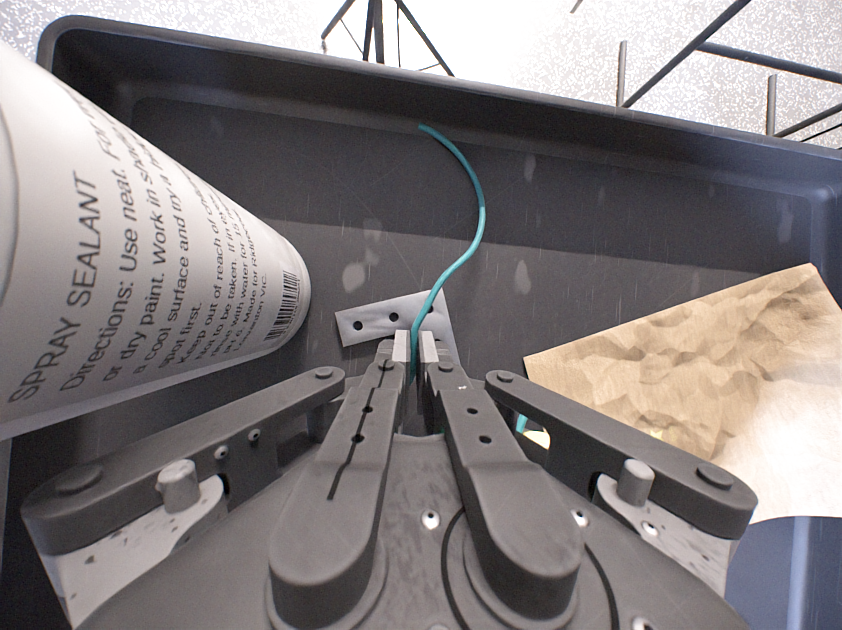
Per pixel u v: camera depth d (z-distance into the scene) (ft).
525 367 0.546
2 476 0.360
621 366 0.565
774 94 3.919
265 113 0.495
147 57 0.419
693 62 3.859
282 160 0.498
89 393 0.165
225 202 0.281
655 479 0.182
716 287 0.597
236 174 0.489
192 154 0.481
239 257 0.262
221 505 0.174
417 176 0.525
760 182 0.606
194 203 0.214
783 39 4.040
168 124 0.477
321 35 3.210
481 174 0.539
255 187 0.492
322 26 3.289
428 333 0.421
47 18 2.957
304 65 0.414
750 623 0.599
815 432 0.571
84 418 0.450
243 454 0.201
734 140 0.497
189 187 0.219
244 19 3.189
